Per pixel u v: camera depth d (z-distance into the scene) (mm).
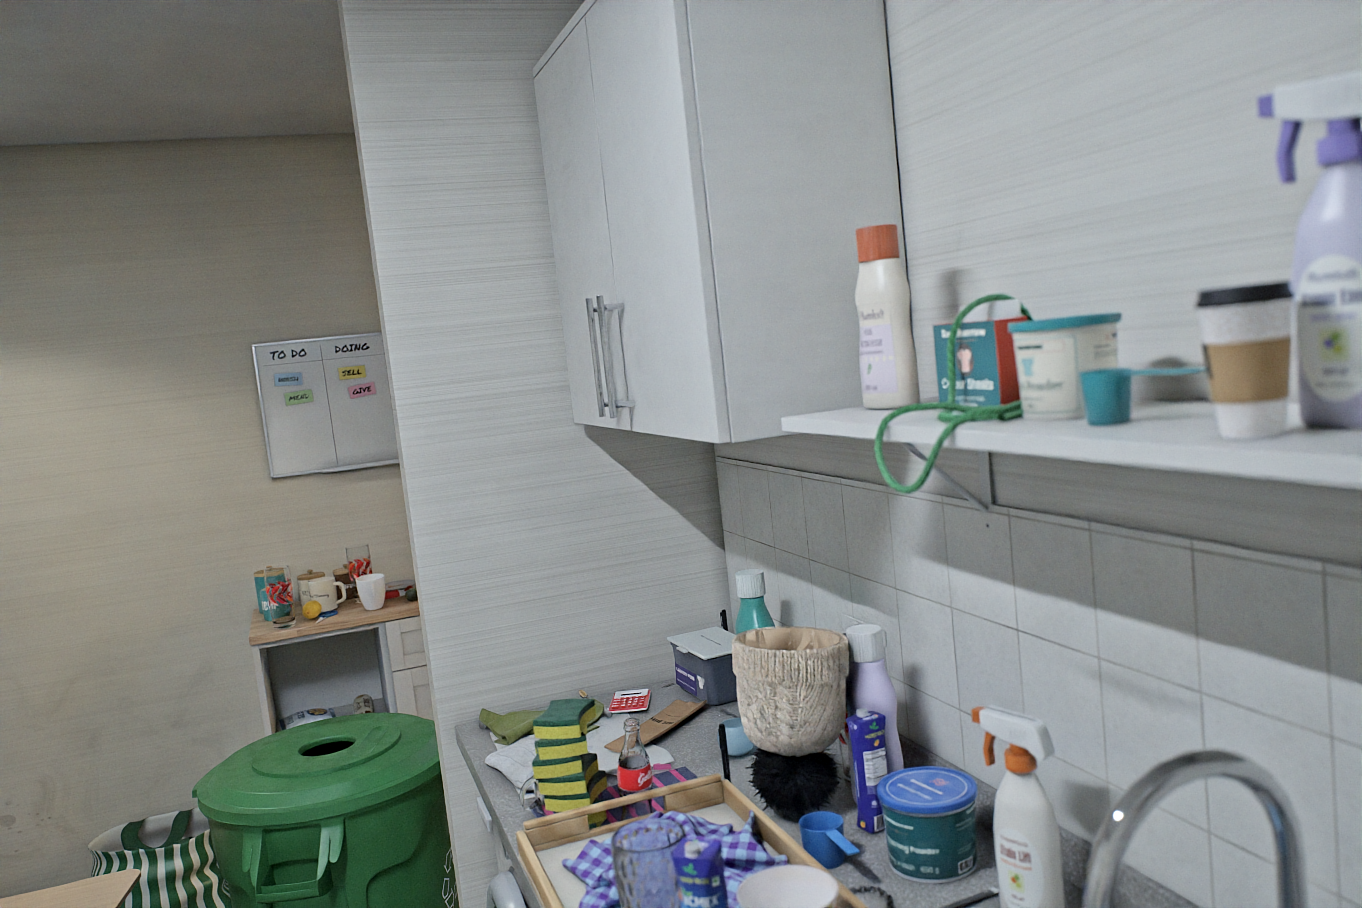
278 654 3563
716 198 1434
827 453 1854
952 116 1394
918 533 1597
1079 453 890
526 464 2221
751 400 1469
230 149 3458
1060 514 1300
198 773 3538
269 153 3497
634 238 1678
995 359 1169
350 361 3612
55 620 3372
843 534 1823
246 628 3561
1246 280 1005
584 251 1956
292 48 2600
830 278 1498
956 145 1394
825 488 1863
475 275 2163
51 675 3377
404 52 2092
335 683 3629
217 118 3191
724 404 1458
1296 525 990
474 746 2053
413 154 2109
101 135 3245
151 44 2459
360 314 3621
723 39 1424
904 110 1494
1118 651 1226
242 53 2597
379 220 2095
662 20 1442
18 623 3338
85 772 3426
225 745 3560
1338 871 990
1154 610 1164
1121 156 1130
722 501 2335
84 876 3443
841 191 1495
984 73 1322
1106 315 1019
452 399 2163
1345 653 952
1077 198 1200
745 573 1979
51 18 2227
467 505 2185
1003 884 1267
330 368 3592
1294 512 990
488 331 2178
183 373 3451
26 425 3313
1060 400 1034
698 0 1410
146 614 3457
